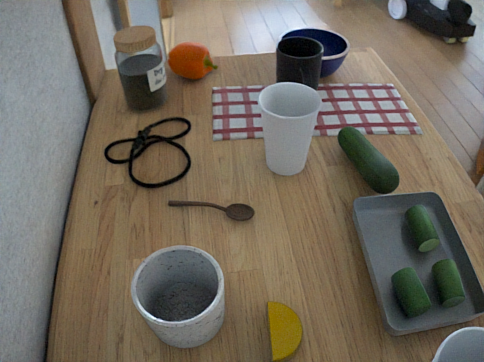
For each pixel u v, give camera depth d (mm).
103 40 896
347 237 517
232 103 734
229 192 580
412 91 2255
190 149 650
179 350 412
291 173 599
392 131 668
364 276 473
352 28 2894
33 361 377
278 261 494
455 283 417
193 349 413
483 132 1975
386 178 521
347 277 473
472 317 397
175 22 3027
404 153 632
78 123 672
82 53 681
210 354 409
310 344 414
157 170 617
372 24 2962
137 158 638
